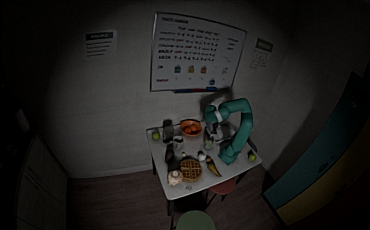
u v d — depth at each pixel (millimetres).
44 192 596
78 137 1009
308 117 1269
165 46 896
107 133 1128
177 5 750
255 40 1150
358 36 467
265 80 1558
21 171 384
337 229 421
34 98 619
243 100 809
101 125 1056
